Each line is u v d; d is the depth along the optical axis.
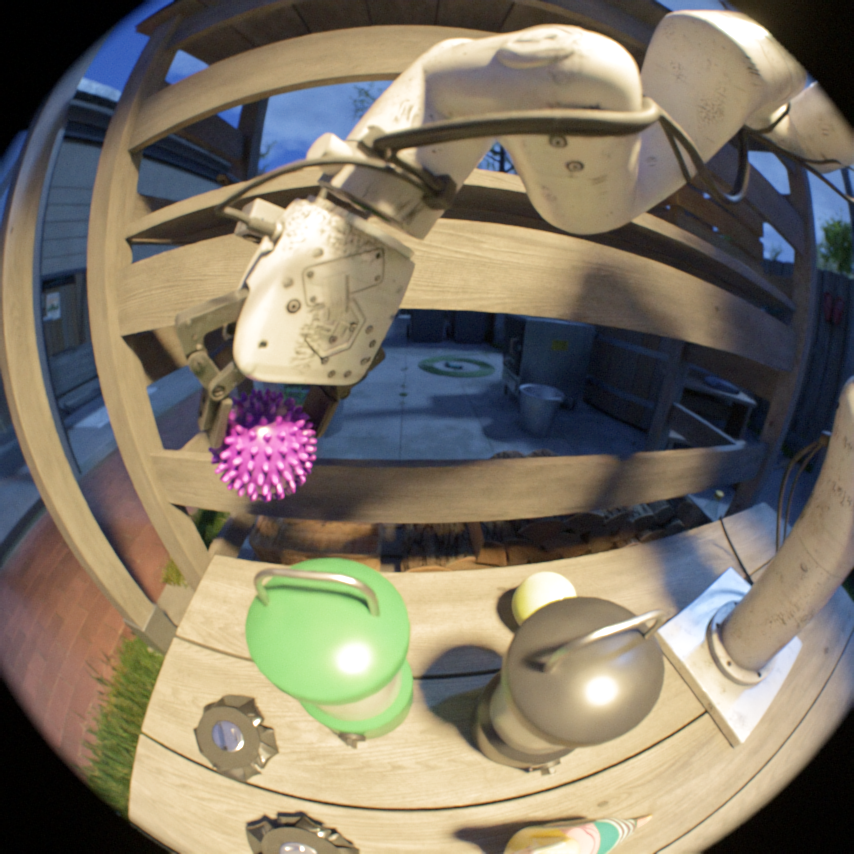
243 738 0.114
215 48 0.190
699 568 0.302
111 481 1.053
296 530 0.880
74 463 0.949
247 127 0.473
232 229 0.408
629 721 0.076
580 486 0.447
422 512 0.440
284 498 0.415
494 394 2.500
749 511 0.388
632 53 0.234
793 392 0.404
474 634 0.264
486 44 0.066
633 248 0.461
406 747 0.153
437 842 0.066
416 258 0.303
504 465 0.419
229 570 0.299
